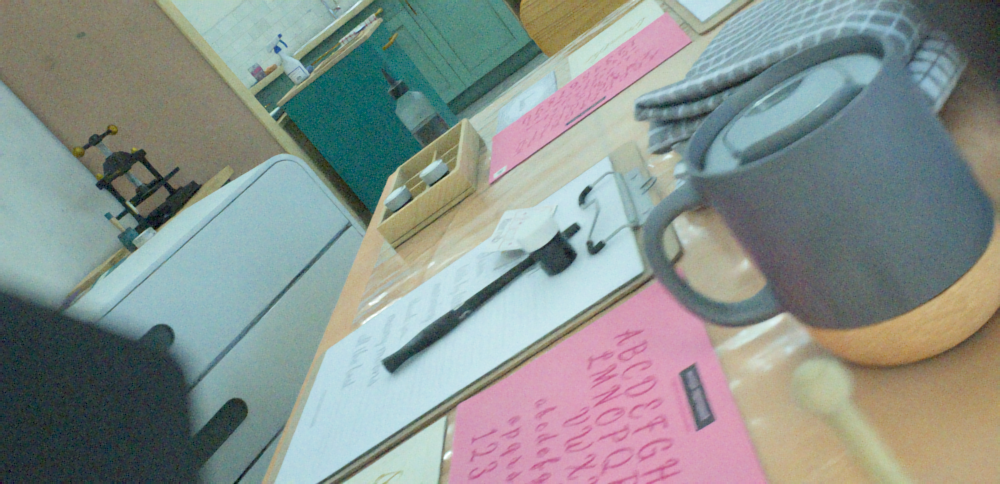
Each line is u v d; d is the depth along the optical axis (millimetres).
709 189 342
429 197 974
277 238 1392
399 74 4094
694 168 355
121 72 3901
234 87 3909
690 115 545
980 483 294
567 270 625
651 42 989
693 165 359
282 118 4236
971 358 338
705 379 429
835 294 336
